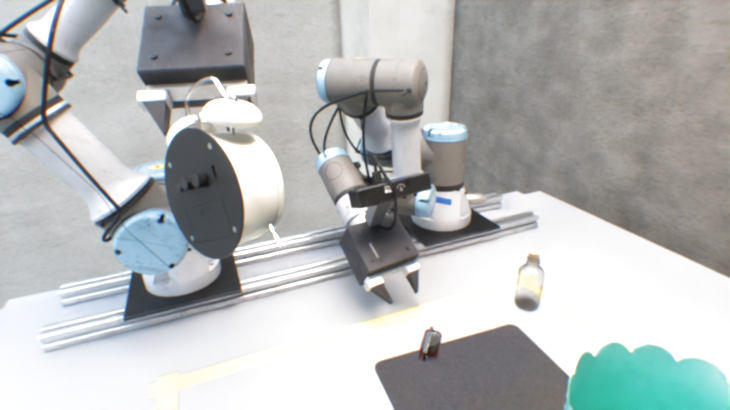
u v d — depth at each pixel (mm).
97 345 643
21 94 447
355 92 658
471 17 1479
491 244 880
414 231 869
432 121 1705
